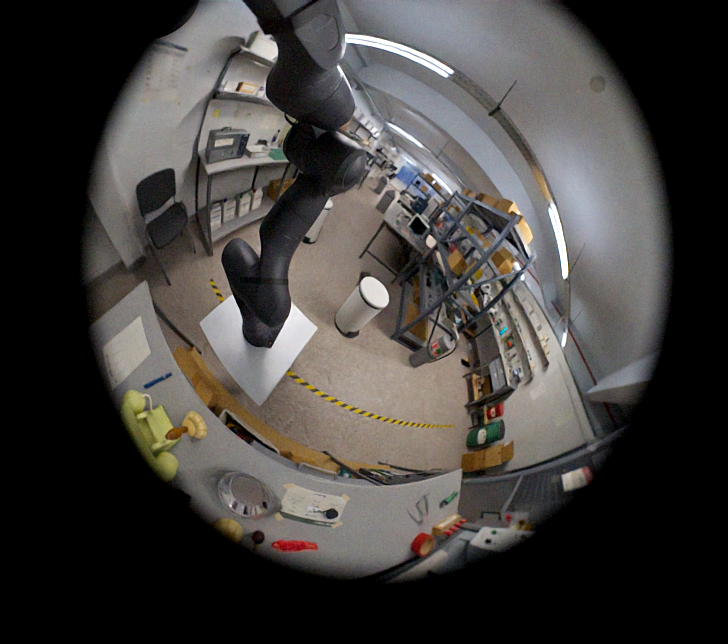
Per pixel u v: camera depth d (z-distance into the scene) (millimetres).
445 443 862
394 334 1858
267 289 261
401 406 1205
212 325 291
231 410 258
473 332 3117
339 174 240
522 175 1542
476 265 1243
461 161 4000
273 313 259
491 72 412
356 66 1396
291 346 518
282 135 1523
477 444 691
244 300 245
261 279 252
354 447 639
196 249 750
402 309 2203
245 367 313
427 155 4925
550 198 621
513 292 2652
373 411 1038
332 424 758
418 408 1256
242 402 426
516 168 1585
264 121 1078
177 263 459
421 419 1136
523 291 2317
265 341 411
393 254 3605
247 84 374
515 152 1286
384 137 5793
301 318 642
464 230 1820
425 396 1436
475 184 4709
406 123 4542
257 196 1496
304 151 229
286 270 314
